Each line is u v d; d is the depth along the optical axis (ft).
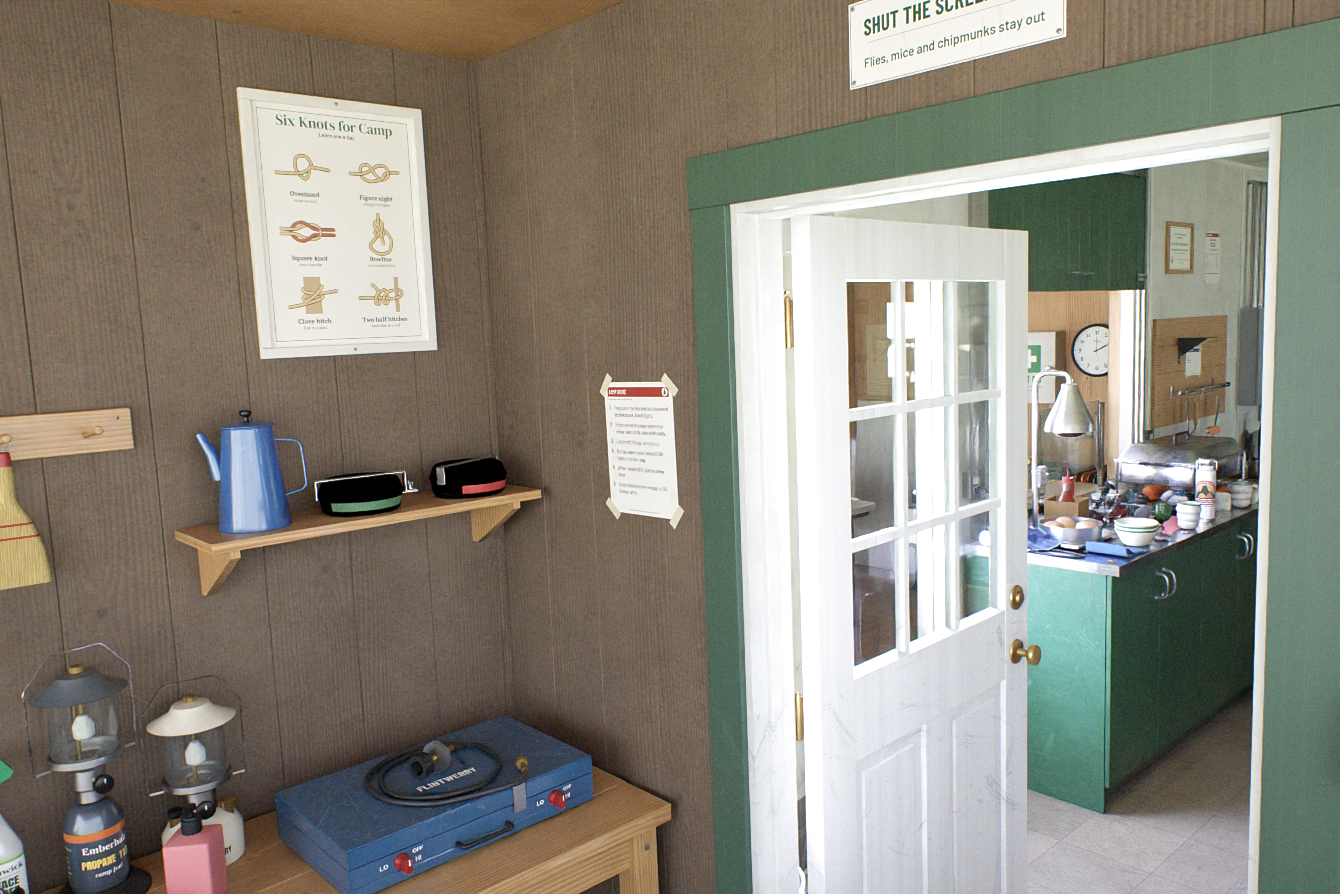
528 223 7.583
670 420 6.639
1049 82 4.455
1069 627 12.014
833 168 5.372
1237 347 19.078
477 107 7.892
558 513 7.707
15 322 5.926
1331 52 3.670
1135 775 12.911
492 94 7.745
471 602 8.129
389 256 7.453
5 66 5.817
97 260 6.192
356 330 7.316
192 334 6.586
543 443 7.753
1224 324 18.392
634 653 7.201
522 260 7.692
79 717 5.924
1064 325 20.498
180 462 6.585
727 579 6.332
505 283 7.897
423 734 7.909
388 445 7.561
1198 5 4.033
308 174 7.013
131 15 6.235
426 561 7.835
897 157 5.073
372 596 7.549
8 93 5.835
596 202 6.961
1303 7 3.770
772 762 6.485
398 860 5.983
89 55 6.097
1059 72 4.477
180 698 6.678
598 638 7.503
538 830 6.639
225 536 6.284
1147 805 12.129
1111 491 15.222
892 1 5.056
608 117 6.769
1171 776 12.850
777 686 6.450
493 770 6.703
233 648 6.886
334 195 7.146
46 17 5.937
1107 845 11.263
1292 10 3.801
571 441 7.482
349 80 7.189
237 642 6.901
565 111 7.104
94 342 6.208
